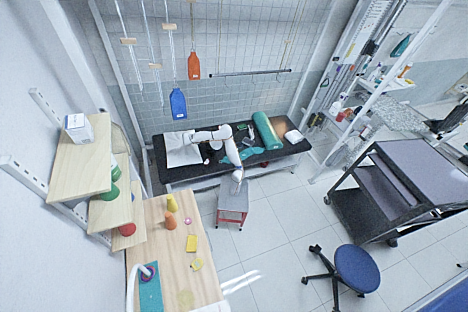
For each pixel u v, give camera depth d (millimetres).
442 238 2433
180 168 1923
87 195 598
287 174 2774
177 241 1259
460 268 2222
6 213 458
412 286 2033
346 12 2083
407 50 1435
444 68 3629
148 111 2095
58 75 873
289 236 2202
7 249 442
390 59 2896
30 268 490
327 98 2859
